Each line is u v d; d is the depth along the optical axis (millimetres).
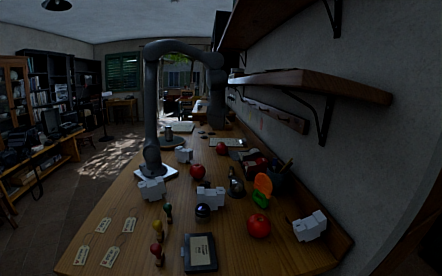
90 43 3576
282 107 687
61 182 1598
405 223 215
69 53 2849
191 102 6770
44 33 1912
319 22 387
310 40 447
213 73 579
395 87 210
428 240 929
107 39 3575
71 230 1023
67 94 2832
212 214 475
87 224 359
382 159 248
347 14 281
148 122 553
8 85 1255
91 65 3858
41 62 1994
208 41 4388
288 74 222
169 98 7174
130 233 368
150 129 564
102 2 1682
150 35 3856
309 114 497
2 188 787
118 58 4095
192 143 1027
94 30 2716
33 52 1645
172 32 3778
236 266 318
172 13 2574
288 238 394
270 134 827
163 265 302
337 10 302
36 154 1278
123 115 4783
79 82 3221
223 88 632
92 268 250
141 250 328
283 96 672
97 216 396
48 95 2277
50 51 2025
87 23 2260
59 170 1840
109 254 294
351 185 327
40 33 1811
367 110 281
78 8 1618
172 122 1530
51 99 2343
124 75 4420
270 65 788
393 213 213
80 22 2120
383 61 224
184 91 6670
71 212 1208
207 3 2237
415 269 724
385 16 191
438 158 161
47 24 1700
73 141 2017
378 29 215
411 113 185
